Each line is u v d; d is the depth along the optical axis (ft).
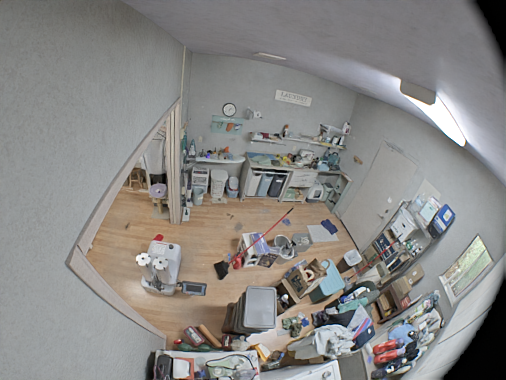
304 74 9.028
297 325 4.864
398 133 6.183
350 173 10.365
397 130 6.242
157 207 10.640
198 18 1.999
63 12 0.560
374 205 7.820
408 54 0.768
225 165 12.375
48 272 0.702
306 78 9.152
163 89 3.694
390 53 1.035
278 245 8.974
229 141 11.424
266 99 9.966
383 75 2.045
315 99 9.834
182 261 7.842
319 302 5.965
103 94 1.390
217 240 9.164
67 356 0.501
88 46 0.965
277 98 9.864
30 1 0.282
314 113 10.343
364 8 0.591
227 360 2.423
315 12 1.038
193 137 11.233
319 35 1.656
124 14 1.293
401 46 0.738
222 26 2.377
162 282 5.291
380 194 7.449
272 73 9.114
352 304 4.119
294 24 1.566
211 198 12.048
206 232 9.563
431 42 0.344
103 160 1.570
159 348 3.508
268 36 2.558
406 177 5.624
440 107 1.070
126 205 10.461
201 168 12.025
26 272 0.512
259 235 7.795
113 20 1.154
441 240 2.738
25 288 0.460
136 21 1.613
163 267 5.241
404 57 0.885
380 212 7.243
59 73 0.762
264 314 3.856
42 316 0.495
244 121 10.717
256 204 11.937
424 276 3.020
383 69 1.720
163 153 8.431
